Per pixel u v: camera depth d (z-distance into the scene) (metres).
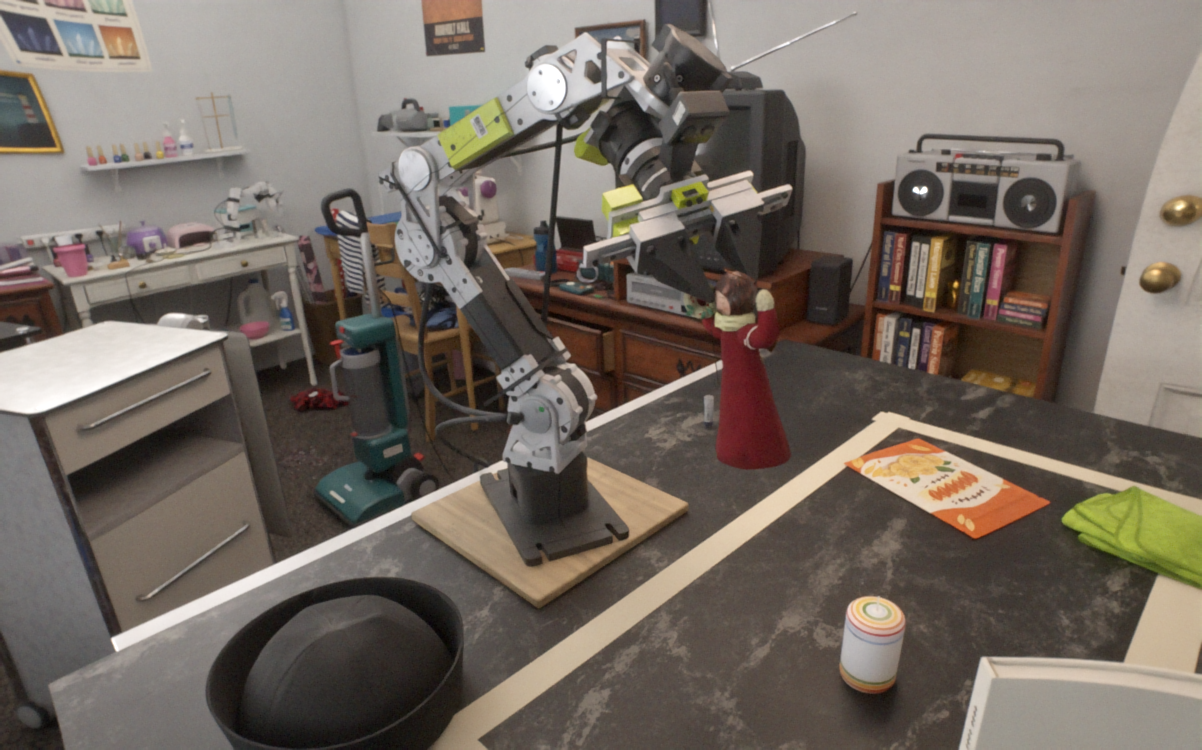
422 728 0.568
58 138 3.032
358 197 2.277
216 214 3.416
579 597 0.759
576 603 0.751
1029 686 0.444
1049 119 1.724
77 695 0.653
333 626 0.607
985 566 0.775
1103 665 0.451
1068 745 0.458
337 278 3.619
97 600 1.396
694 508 0.909
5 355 1.534
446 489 0.984
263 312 3.605
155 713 0.627
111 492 1.498
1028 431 1.065
